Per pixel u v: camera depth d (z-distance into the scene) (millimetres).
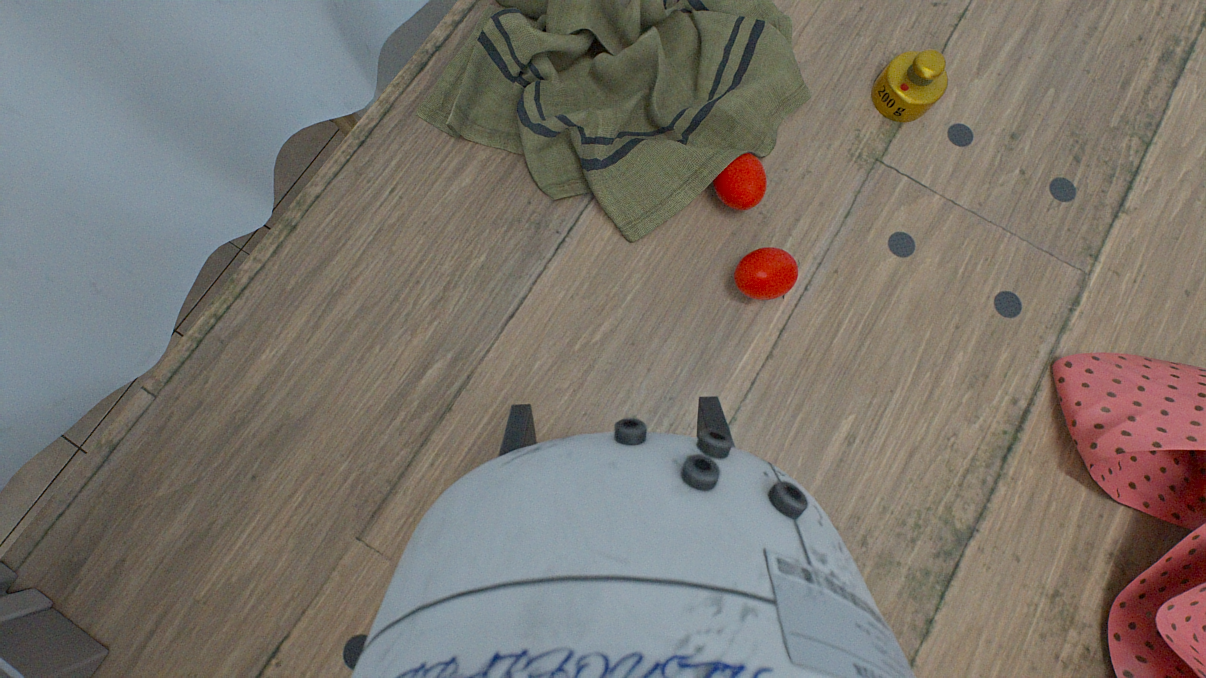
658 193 287
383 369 274
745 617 51
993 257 293
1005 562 260
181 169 232
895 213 297
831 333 282
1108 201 301
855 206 298
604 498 63
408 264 286
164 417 267
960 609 255
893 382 277
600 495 64
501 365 276
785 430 271
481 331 279
